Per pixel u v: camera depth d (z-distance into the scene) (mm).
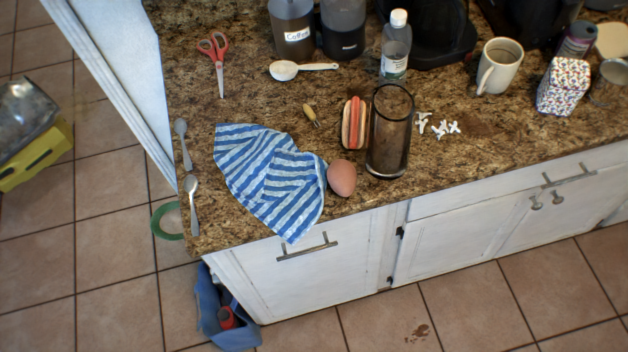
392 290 1776
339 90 1088
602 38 1104
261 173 958
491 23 1147
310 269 1280
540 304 1720
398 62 985
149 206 2010
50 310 1812
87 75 2398
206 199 969
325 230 1083
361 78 1102
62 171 2121
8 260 1924
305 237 1086
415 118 1038
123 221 1981
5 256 1933
